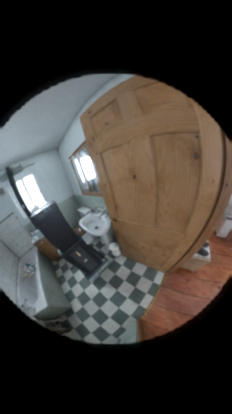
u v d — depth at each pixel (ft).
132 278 2.896
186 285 1.494
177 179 0.924
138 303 1.722
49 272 2.934
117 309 1.649
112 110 0.743
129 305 1.733
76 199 6.274
